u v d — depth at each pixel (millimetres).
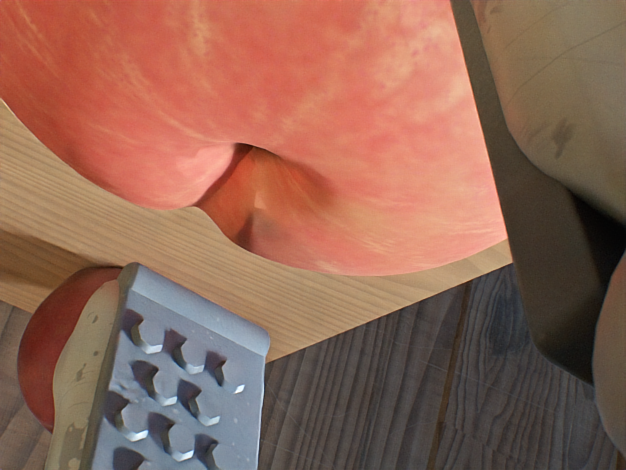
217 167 94
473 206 89
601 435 600
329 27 71
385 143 79
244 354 82
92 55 78
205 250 307
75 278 335
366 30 70
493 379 566
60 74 82
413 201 87
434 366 555
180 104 80
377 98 75
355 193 87
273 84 75
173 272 333
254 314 350
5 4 80
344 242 98
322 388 511
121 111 83
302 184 92
